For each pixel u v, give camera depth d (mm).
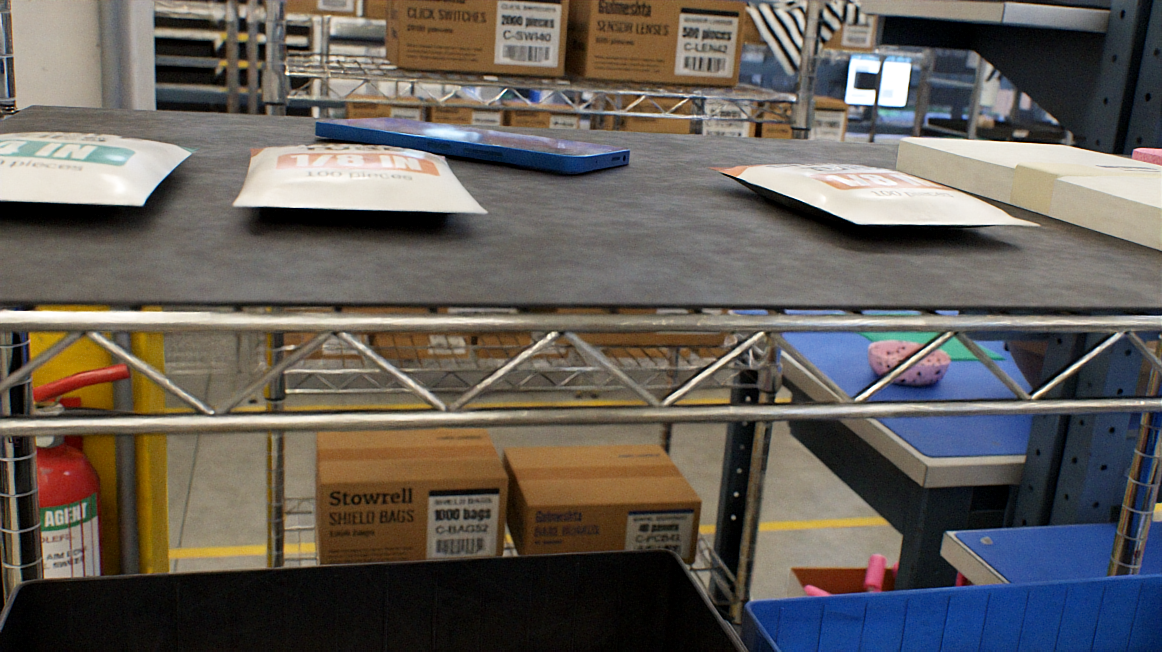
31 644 698
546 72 1718
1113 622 842
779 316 350
